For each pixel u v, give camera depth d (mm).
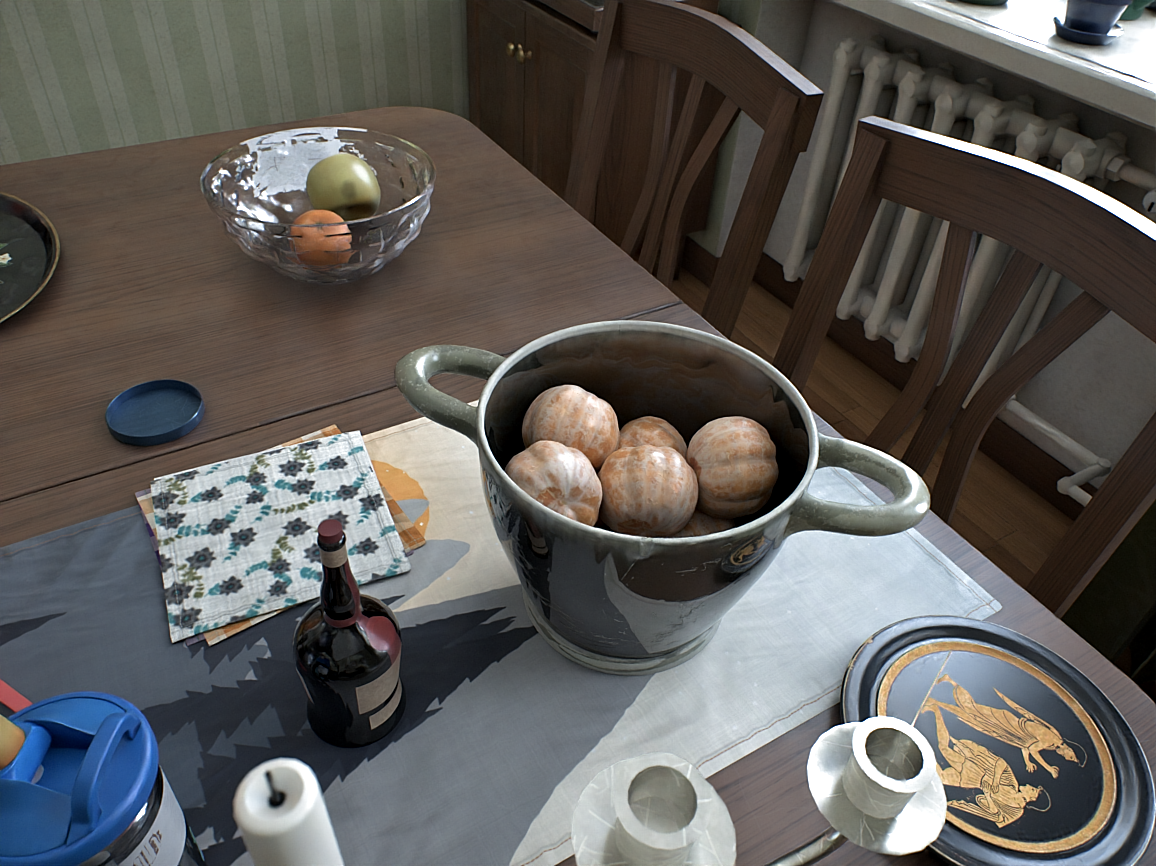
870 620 636
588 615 520
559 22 1934
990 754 544
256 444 744
